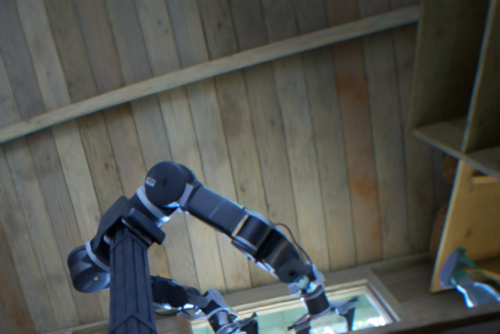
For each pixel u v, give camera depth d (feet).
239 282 6.182
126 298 2.560
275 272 2.971
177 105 5.476
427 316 2.495
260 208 5.763
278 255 2.871
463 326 2.444
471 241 4.415
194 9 5.022
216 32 5.075
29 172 6.126
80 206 6.185
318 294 3.120
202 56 5.207
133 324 2.278
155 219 3.139
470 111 3.221
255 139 5.471
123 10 5.162
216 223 2.851
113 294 2.693
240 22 4.987
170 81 5.222
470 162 3.359
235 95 5.308
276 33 4.959
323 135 5.285
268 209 5.751
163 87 5.263
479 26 3.402
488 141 3.328
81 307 6.741
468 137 3.326
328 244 5.769
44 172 6.092
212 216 2.863
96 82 5.540
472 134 3.305
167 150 5.708
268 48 4.887
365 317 5.839
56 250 6.481
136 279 2.673
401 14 4.487
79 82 5.573
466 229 4.324
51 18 5.330
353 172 5.377
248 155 5.546
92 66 5.474
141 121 5.629
